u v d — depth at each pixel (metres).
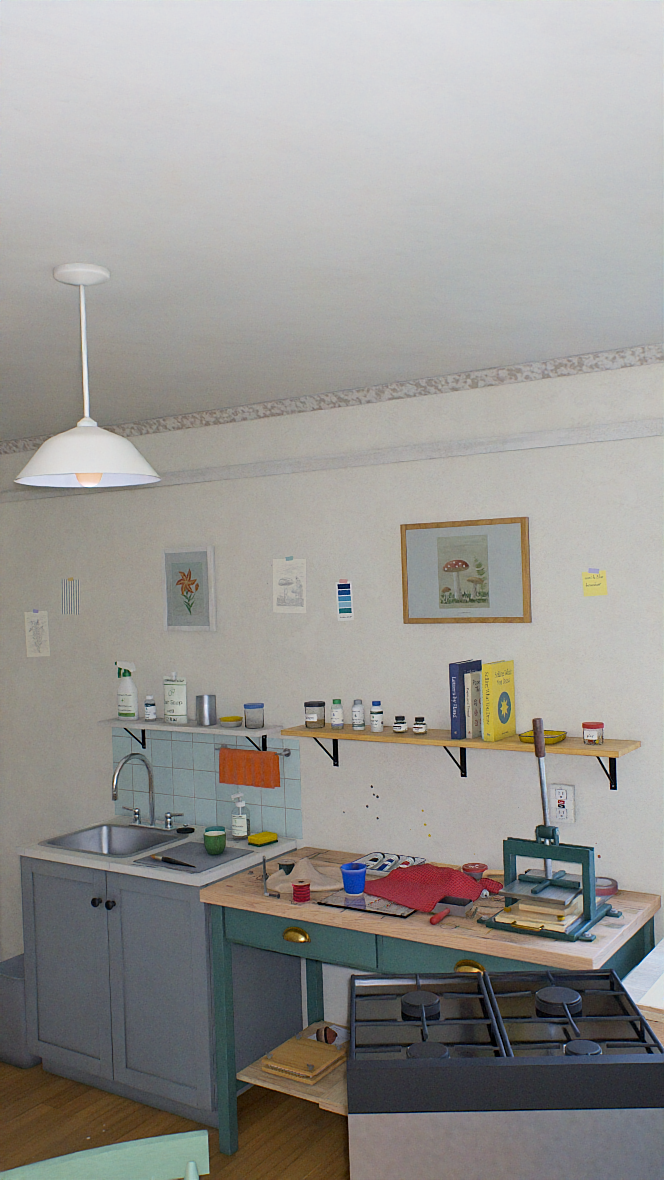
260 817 3.998
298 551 3.867
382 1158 1.838
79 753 4.532
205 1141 1.846
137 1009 3.652
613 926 2.896
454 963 2.912
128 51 1.296
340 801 3.799
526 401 3.361
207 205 1.835
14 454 4.702
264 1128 3.543
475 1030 2.152
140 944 3.634
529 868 3.404
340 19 1.238
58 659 4.586
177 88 1.397
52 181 1.703
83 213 1.854
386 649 3.674
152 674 4.284
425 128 1.548
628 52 1.340
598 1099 1.826
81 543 4.486
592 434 3.233
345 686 3.772
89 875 3.751
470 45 1.309
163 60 1.321
